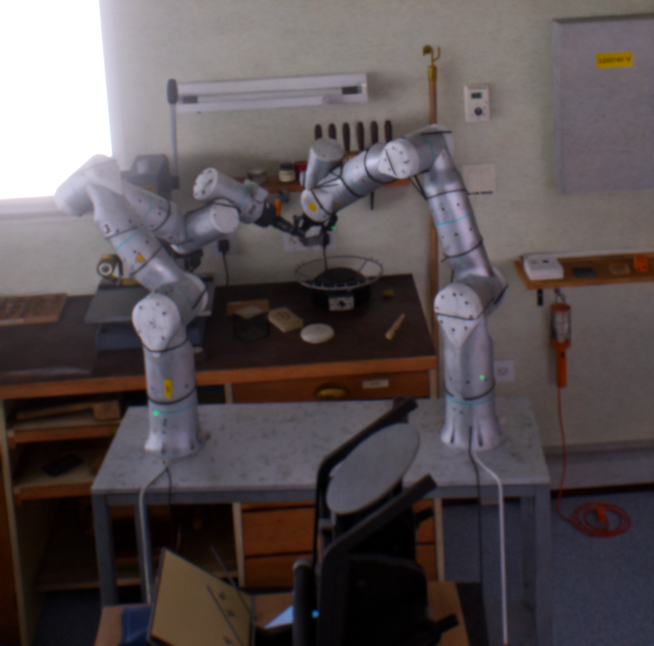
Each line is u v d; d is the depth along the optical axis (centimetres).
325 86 382.3
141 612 226.4
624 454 413.2
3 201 396.6
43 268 392.0
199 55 382.7
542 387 407.9
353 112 388.3
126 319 348.5
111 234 298.9
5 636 351.3
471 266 293.4
